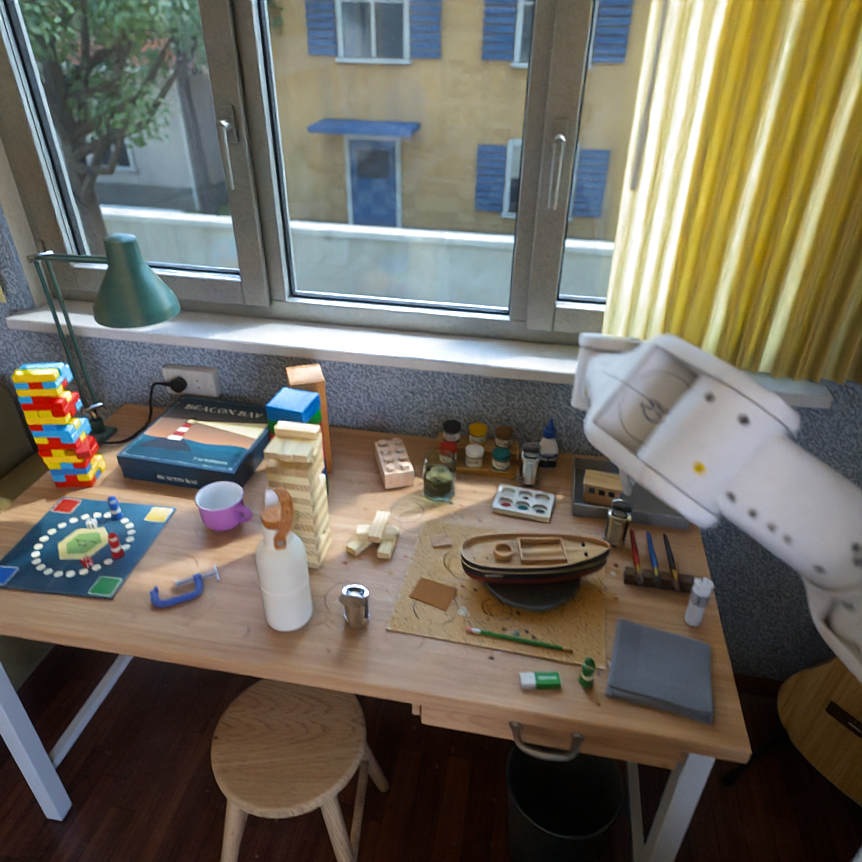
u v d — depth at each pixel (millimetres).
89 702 1659
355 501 1404
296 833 1563
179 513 1366
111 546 1238
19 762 1456
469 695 1017
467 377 1529
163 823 1580
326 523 1253
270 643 1094
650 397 629
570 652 1083
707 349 1356
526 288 1470
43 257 1339
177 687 1886
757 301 1253
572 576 1172
